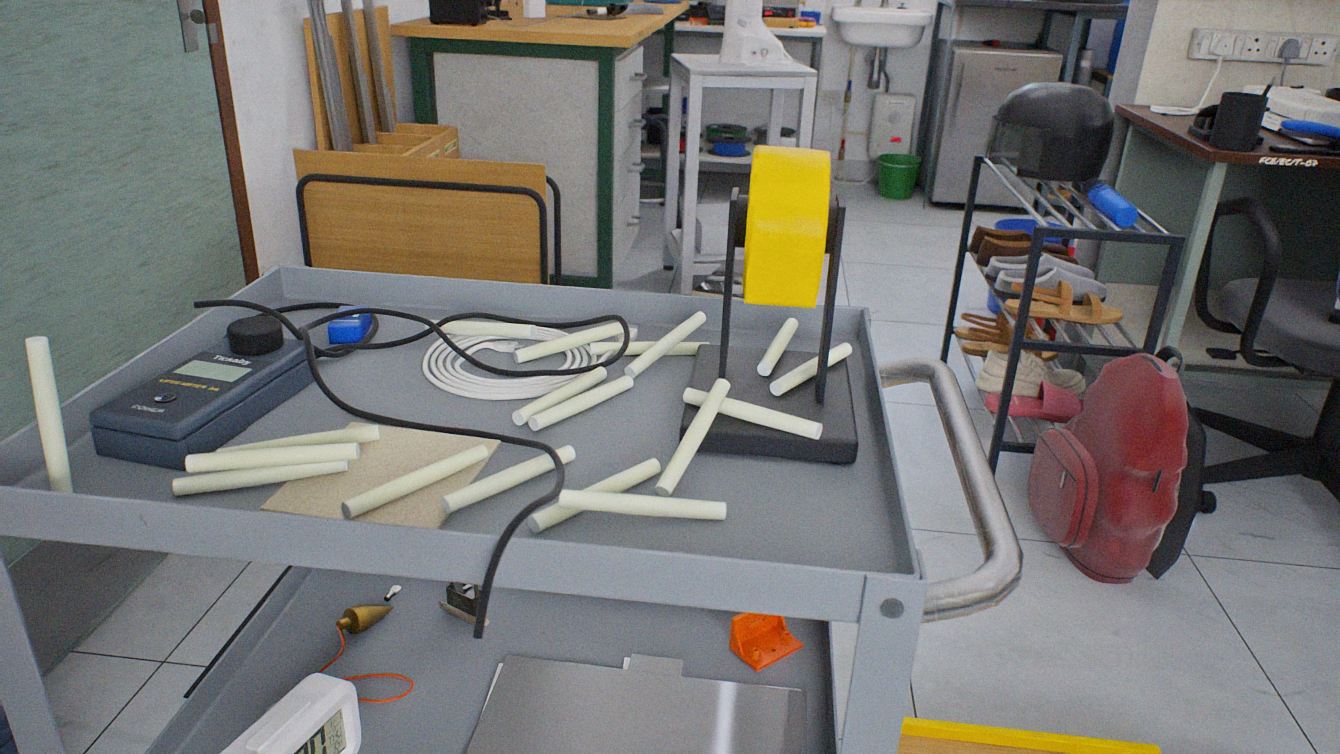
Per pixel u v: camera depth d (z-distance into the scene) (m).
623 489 0.600
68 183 1.454
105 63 1.513
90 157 1.497
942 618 0.531
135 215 1.614
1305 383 2.423
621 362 0.788
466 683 0.865
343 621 0.903
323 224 2.115
